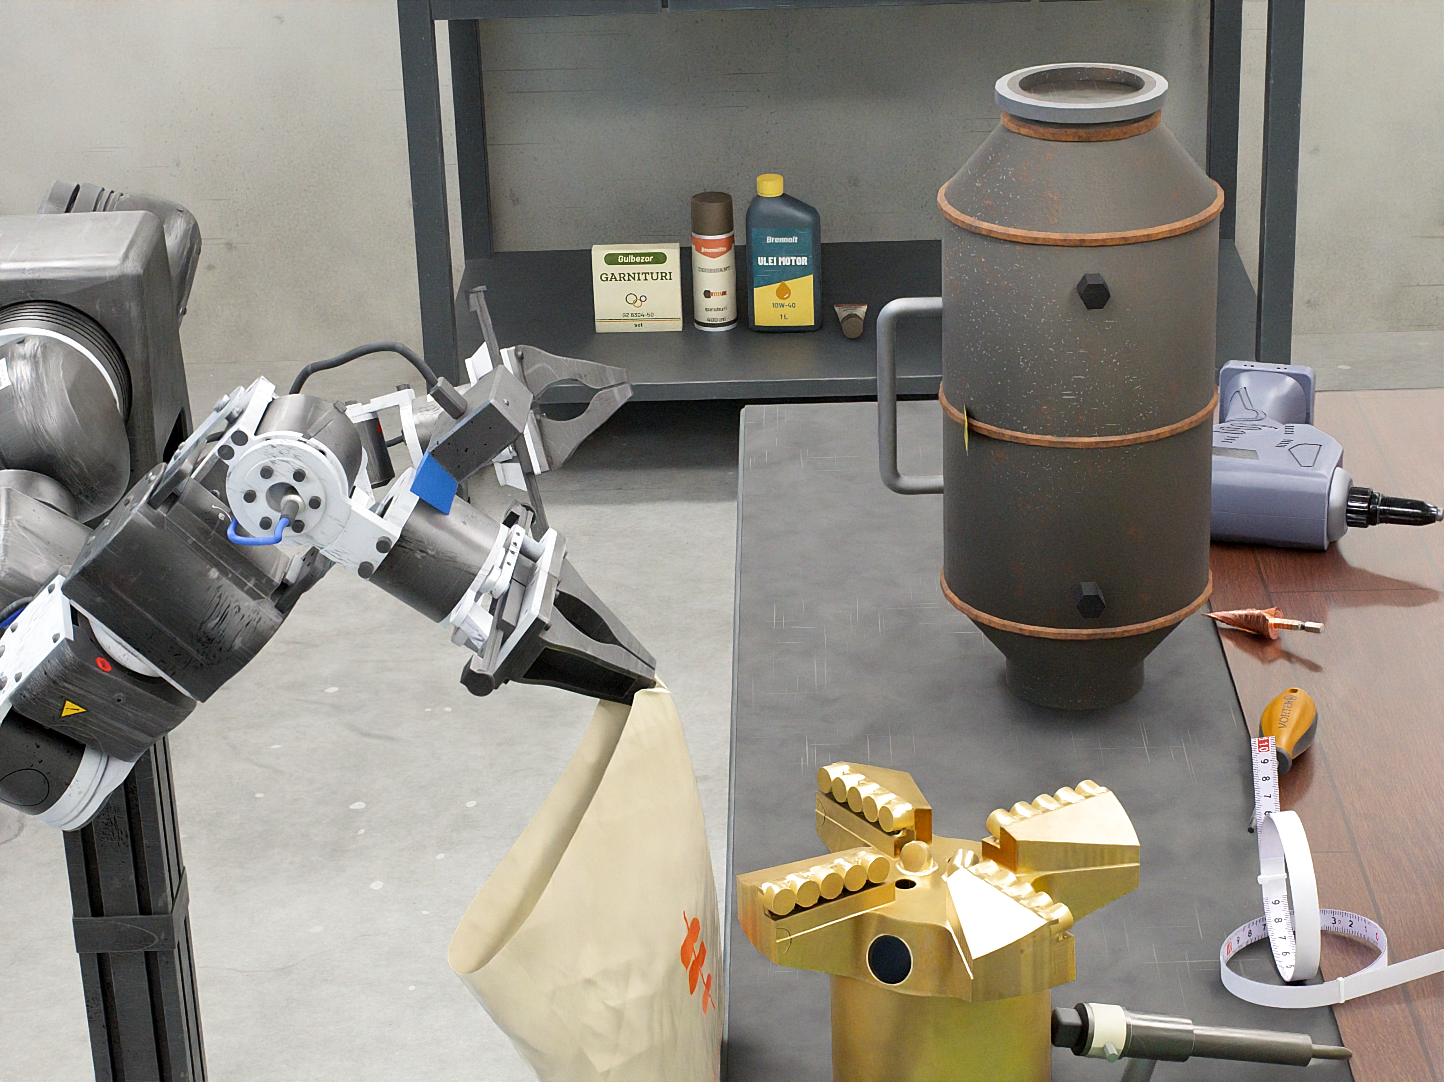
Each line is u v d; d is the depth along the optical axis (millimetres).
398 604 4338
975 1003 1514
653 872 1519
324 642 4232
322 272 5195
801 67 5041
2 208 5162
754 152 5098
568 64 5046
